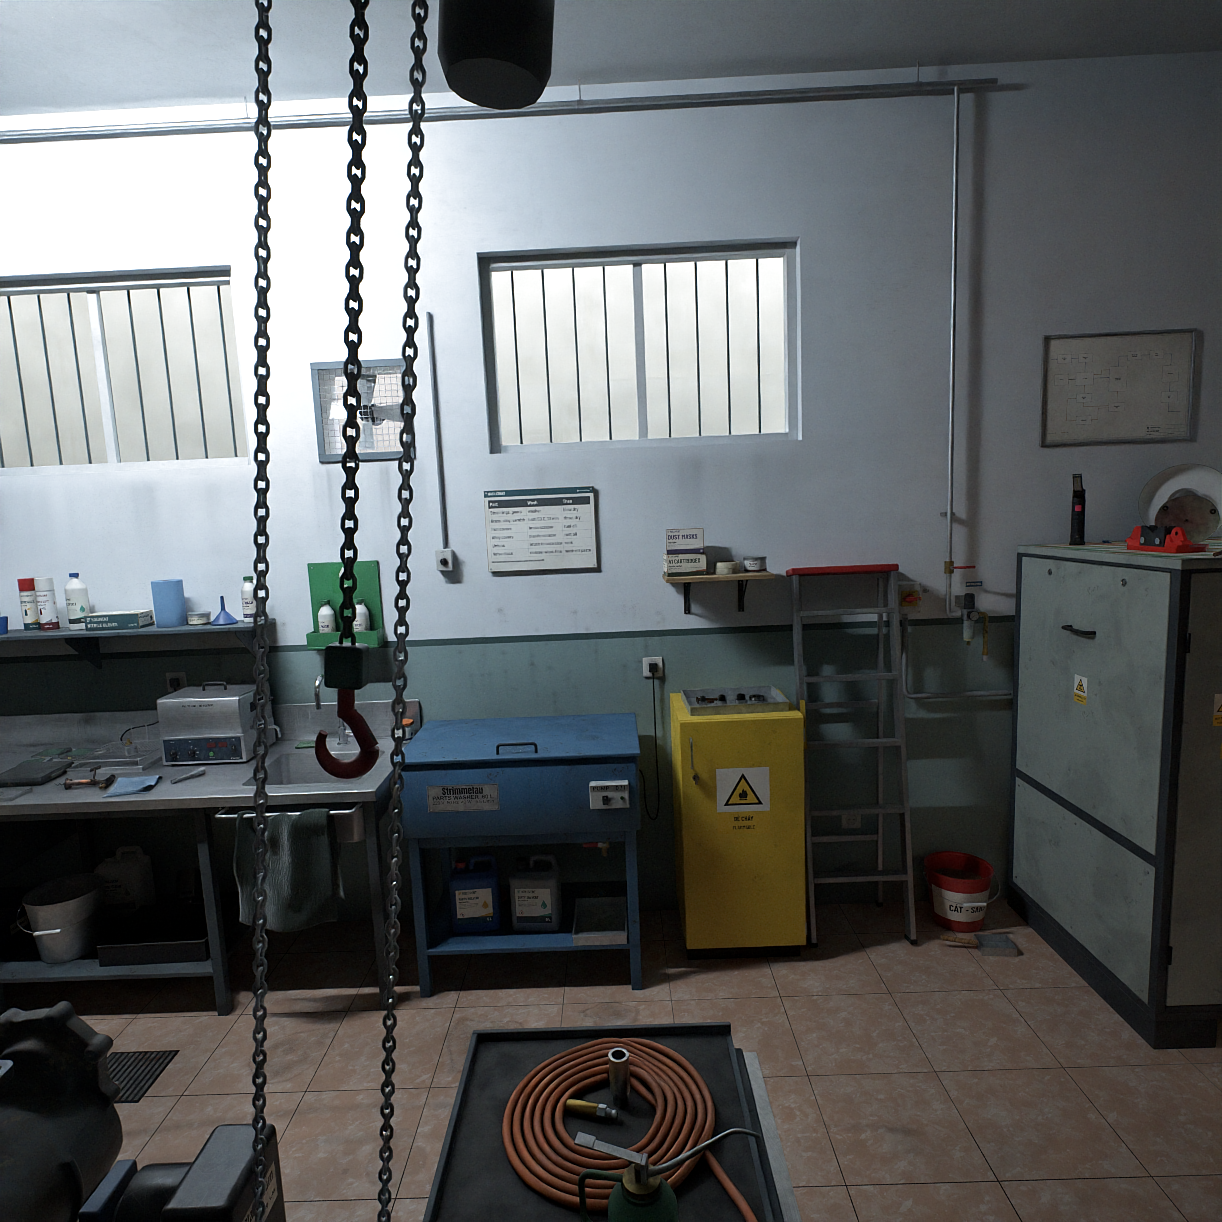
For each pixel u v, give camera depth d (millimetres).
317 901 2706
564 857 3456
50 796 2797
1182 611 2297
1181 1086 2333
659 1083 1149
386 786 2846
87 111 3059
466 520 3260
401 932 3395
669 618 3306
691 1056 1227
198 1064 2617
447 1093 2436
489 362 3235
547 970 3066
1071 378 3151
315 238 3115
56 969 2903
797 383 3233
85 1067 1083
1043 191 3060
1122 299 3111
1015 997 2777
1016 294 3113
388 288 3137
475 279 3129
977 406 3174
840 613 3151
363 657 872
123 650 3352
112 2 2435
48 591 3181
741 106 3031
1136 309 3116
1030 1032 2594
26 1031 1077
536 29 754
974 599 3209
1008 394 3166
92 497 3265
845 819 3408
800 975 2962
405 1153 2213
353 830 2821
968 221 3078
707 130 3044
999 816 3408
